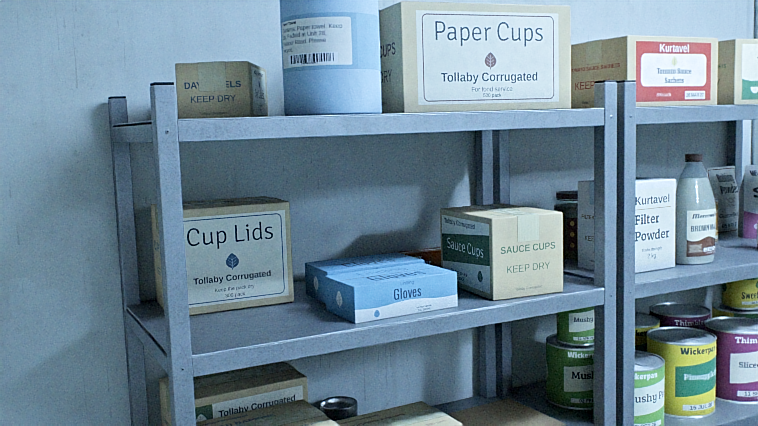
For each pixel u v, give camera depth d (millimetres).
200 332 1311
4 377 1482
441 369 1943
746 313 2133
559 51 1494
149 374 1609
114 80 1527
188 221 1413
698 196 1739
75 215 1515
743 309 2162
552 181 2053
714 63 1712
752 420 1799
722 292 2222
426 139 1864
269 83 1672
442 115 1342
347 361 1819
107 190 1539
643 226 1679
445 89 1415
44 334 1508
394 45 1408
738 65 1752
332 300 1408
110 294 1559
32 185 1475
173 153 1135
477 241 1504
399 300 1372
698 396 1781
